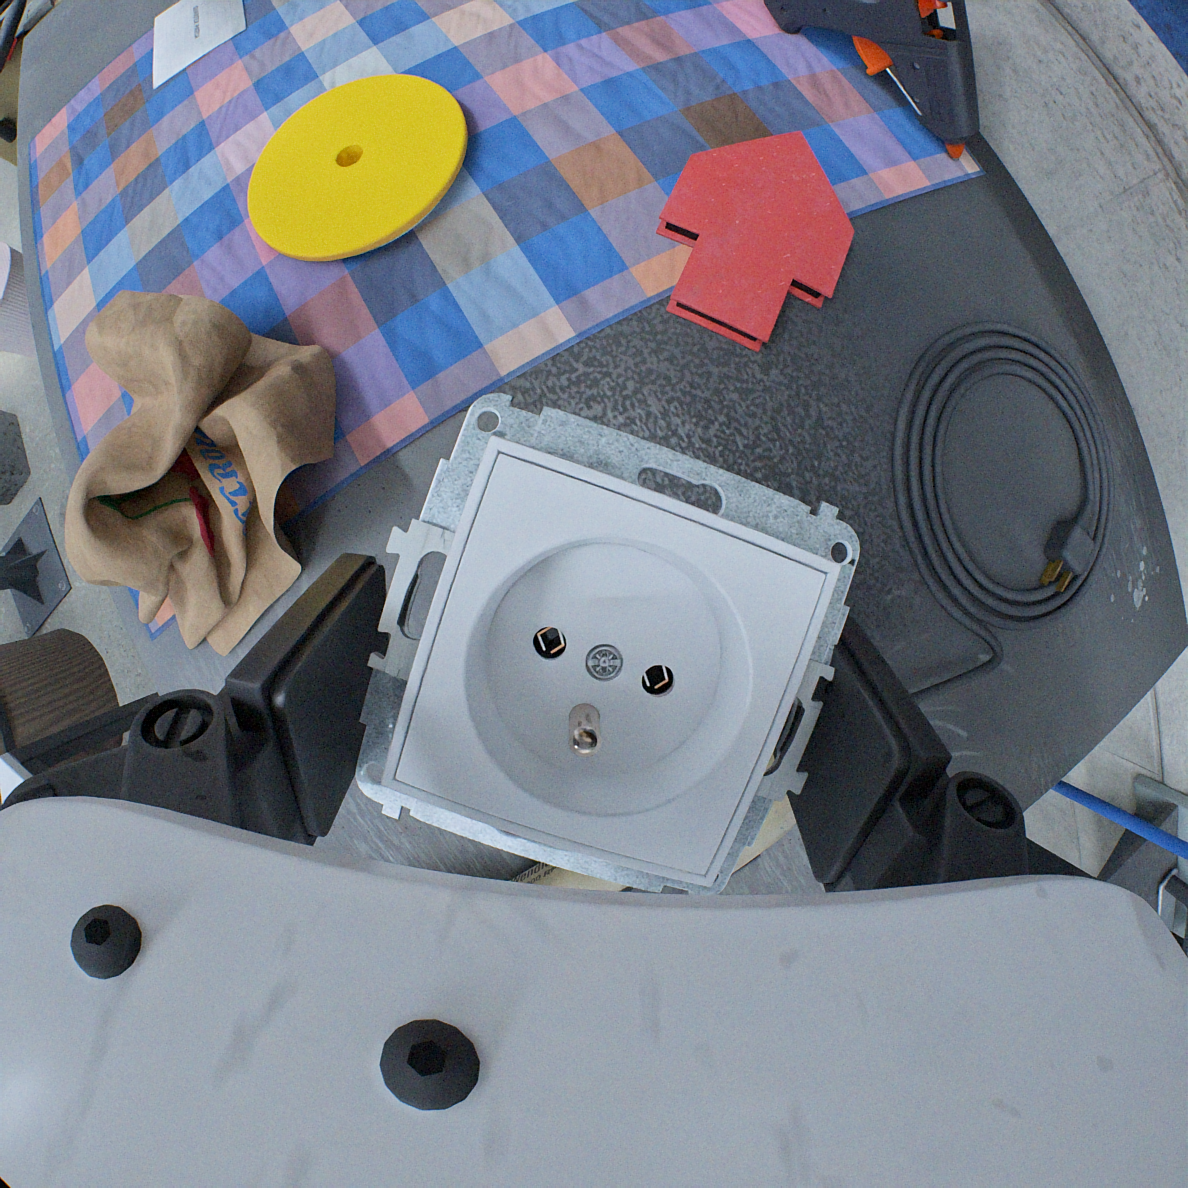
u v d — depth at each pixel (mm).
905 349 289
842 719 78
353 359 284
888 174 274
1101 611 310
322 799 69
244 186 267
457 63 261
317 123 245
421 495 295
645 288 283
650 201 277
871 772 68
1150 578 308
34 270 264
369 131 248
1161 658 316
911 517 300
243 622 296
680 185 257
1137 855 383
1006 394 293
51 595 1169
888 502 299
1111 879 385
